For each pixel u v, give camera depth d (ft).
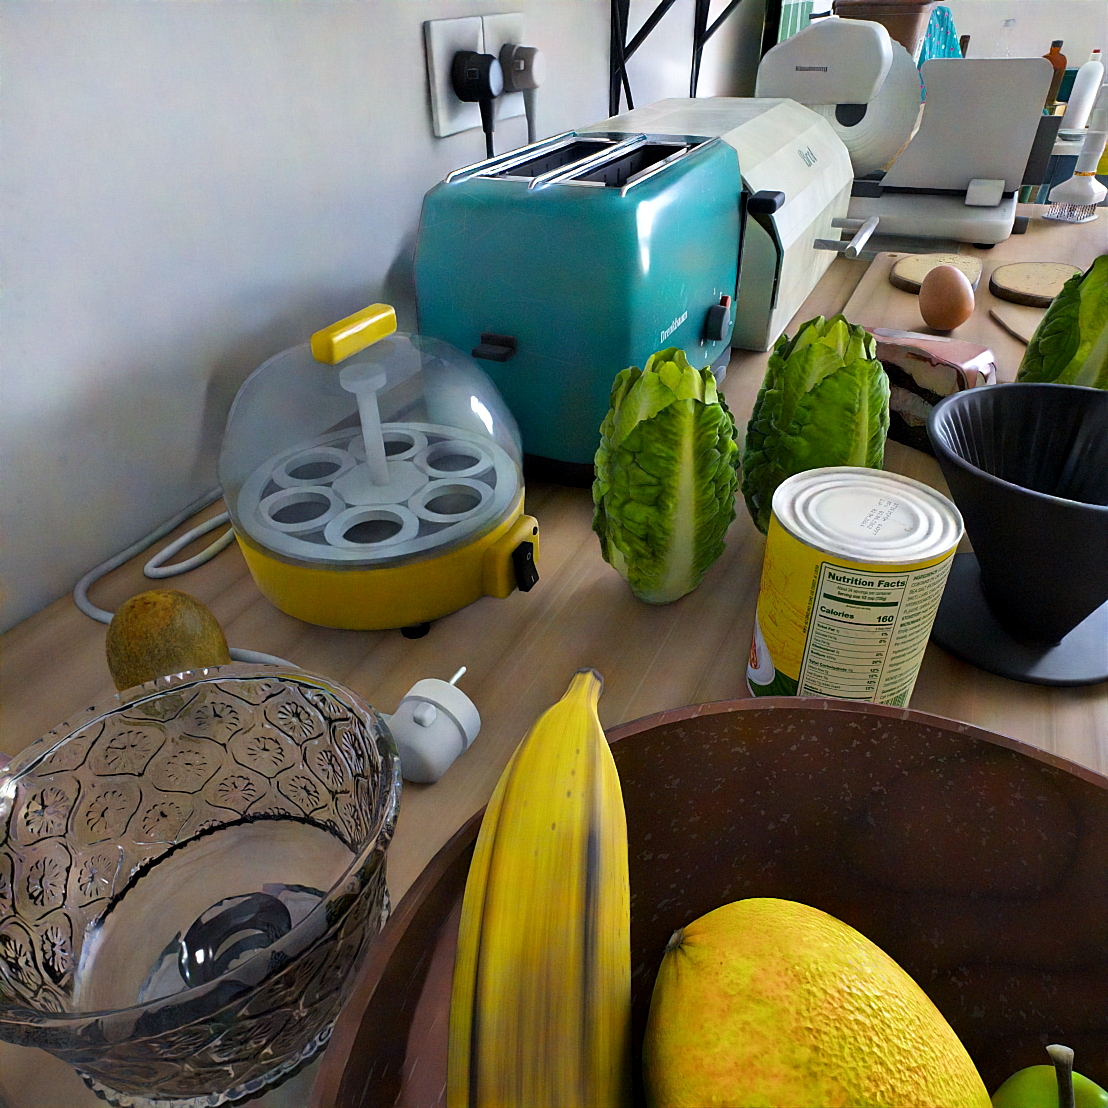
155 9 1.514
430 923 0.681
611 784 0.665
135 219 1.564
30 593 1.546
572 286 1.569
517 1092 0.526
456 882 0.706
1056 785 0.775
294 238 1.933
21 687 1.382
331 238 2.043
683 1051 0.523
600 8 3.044
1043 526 1.162
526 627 1.480
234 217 1.766
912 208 3.534
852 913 0.877
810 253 2.694
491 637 1.459
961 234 3.376
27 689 1.378
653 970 0.854
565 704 0.735
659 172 1.719
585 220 1.534
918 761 0.833
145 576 1.634
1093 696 1.316
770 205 2.034
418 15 2.153
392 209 2.229
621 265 1.568
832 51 3.369
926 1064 0.501
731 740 0.849
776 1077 0.488
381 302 2.275
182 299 1.695
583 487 1.805
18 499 1.485
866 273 2.983
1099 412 1.398
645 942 0.857
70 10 1.386
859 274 3.172
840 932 0.554
